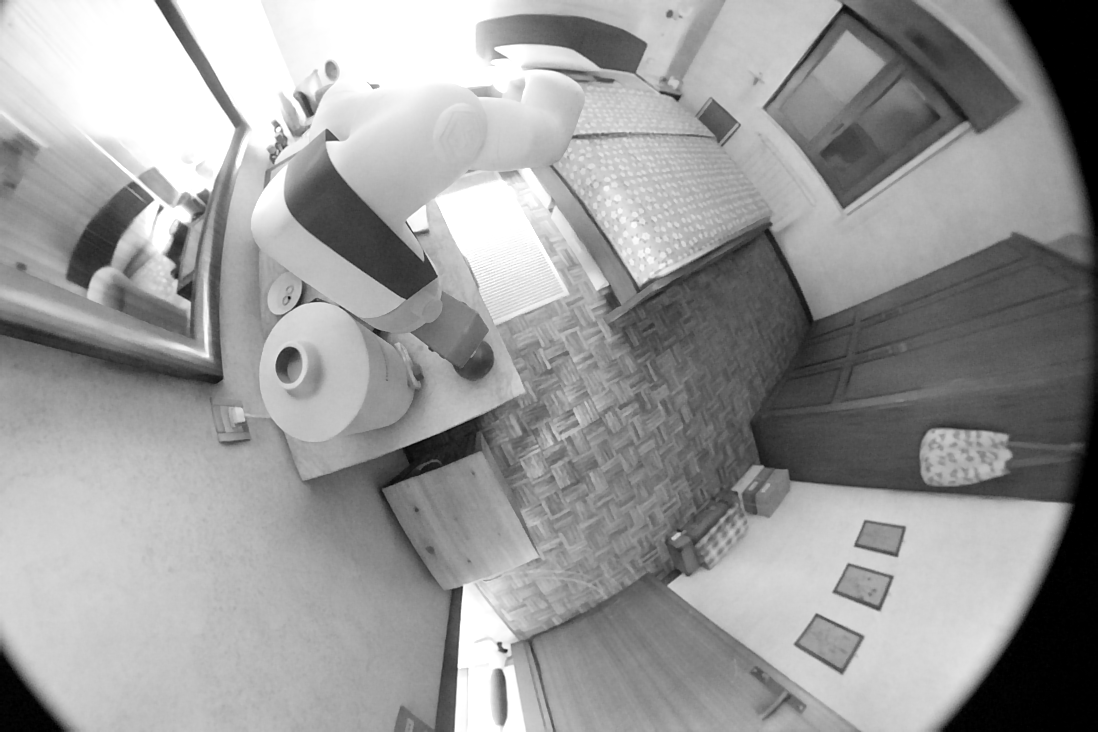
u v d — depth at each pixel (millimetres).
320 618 193
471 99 120
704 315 1562
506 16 1021
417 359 475
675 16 1048
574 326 1449
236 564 143
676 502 1186
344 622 226
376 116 100
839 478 575
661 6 965
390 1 710
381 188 114
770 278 1790
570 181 1227
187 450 171
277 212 86
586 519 1147
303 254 105
